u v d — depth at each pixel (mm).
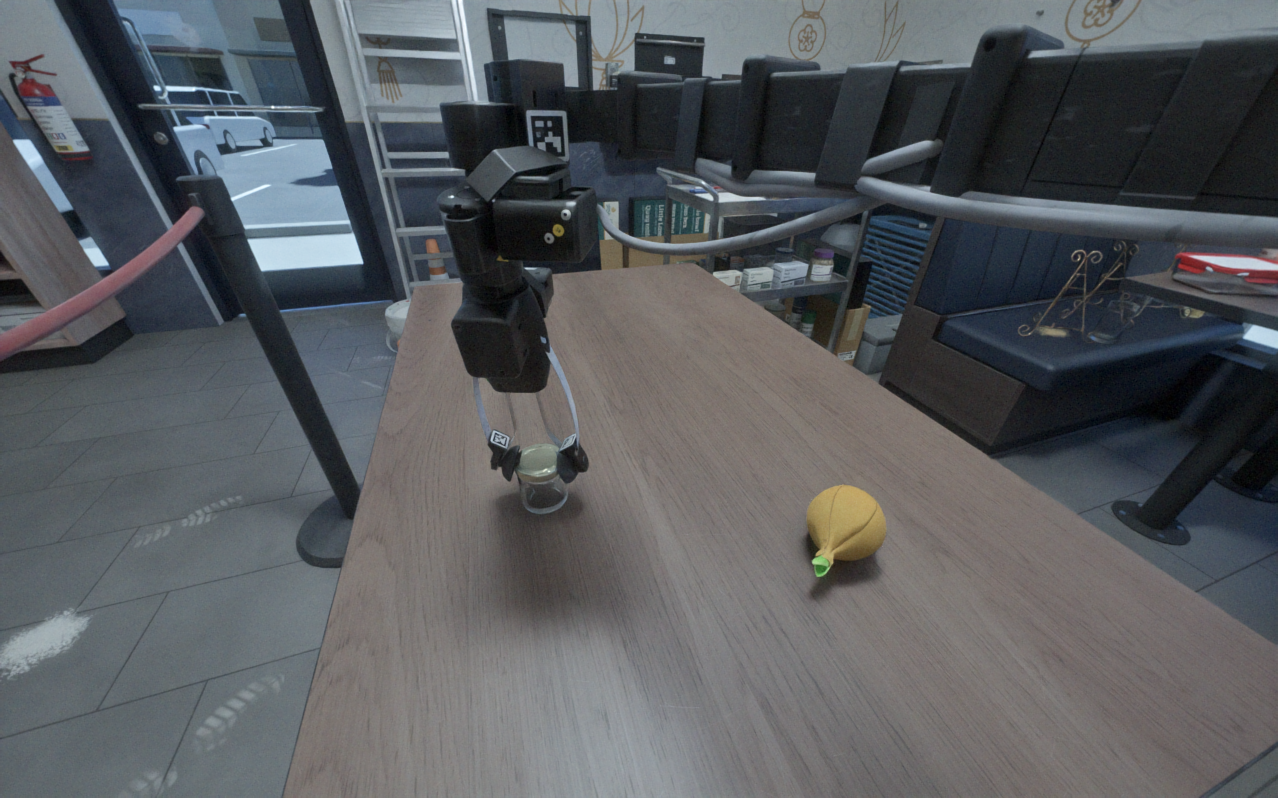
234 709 983
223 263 954
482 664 351
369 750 303
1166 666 358
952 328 1730
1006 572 429
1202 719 326
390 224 2349
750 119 208
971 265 1714
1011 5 2326
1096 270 1974
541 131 292
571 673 347
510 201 268
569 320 931
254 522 1424
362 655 356
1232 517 1503
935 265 1754
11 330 499
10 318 2090
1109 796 288
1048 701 335
